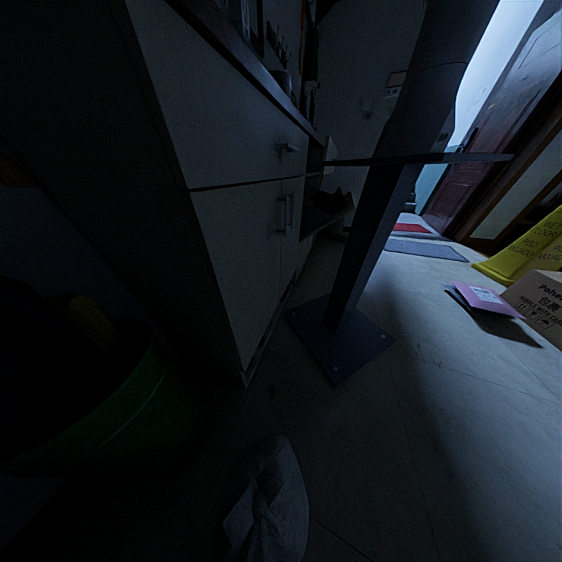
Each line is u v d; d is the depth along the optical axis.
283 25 0.952
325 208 0.915
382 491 0.467
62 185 0.272
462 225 1.976
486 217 1.784
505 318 1.000
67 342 0.210
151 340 0.310
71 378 0.221
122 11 0.127
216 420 0.575
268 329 0.834
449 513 0.447
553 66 1.450
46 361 0.194
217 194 0.239
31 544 0.401
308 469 0.491
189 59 0.170
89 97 0.171
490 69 2.300
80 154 0.220
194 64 0.176
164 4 0.145
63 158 0.235
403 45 1.391
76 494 0.458
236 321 0.384
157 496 0.456
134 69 0.144
